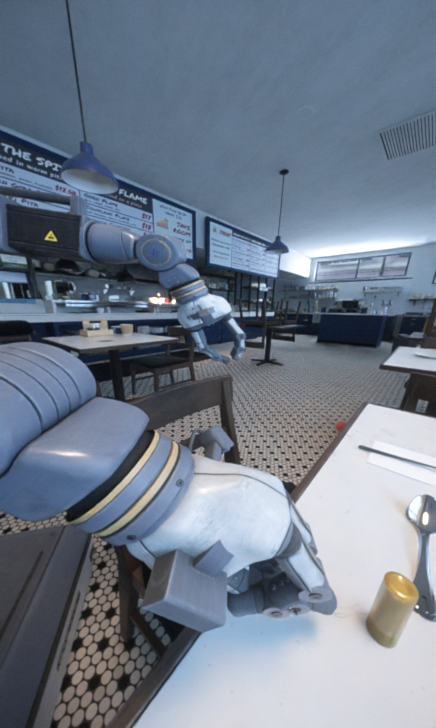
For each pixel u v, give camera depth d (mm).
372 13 1323
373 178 2979
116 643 590
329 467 358
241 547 105
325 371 3213
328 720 138
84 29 1420
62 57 1582
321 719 138
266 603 138
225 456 714
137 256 346
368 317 5150
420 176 2919
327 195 3439
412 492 311
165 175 2979
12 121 2139
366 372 3192
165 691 147
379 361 3891
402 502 295
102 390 2363
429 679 153
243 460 1307
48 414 100
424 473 345
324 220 4406
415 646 168
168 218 3553
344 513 278
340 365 3572
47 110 2013
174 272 357
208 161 2682
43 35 1454
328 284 7558
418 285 6215
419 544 242
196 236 4104
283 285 8489
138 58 1581
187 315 398
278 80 1719
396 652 165
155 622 630
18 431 86
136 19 1367
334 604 157
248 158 2618
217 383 649
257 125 2144
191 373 2231
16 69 1667
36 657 447
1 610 486
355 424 494
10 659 422
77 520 96
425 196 3427
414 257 6131
